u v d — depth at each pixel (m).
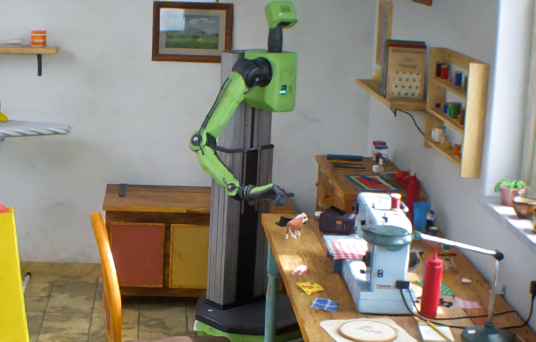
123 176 5.777
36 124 5.470
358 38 5.552
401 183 4.537
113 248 5.334
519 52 3.494
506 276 3.372
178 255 5.342
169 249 5.340
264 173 4.664
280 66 4.307
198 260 5.349
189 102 5.660
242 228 4.661
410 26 4.730
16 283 3.122
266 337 4.387
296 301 3.268
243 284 4.750
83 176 5.778
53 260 5.914
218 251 4.664
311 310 3.192
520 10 3.452
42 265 5.909
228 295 4.709
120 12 5.524
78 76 5.623
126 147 5.731
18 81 5.631
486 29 3.594
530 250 3.148
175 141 5.720
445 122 3.883
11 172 5.773
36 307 5.407
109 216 5.293
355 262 3.422
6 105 5.668
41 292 5.634
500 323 3.112
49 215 5.841
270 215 4.278
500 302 3.301
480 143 3.643
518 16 3.458
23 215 5.842
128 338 5.029
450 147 3.956
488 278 3.564
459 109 3.839
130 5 5.514
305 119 5.681
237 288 4.733
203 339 3.751
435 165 4.299
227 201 4.568
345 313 3.173
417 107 4.244
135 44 5.573
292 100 4.396
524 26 3.467
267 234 4.071
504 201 3.494
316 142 5.716
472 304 3.271
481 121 3.620
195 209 5.251
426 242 3.920
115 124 5.696
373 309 3.150
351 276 3.312
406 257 3.102
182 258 5.346
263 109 4.418
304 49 5.573
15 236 3.097
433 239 2.873
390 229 2.863
